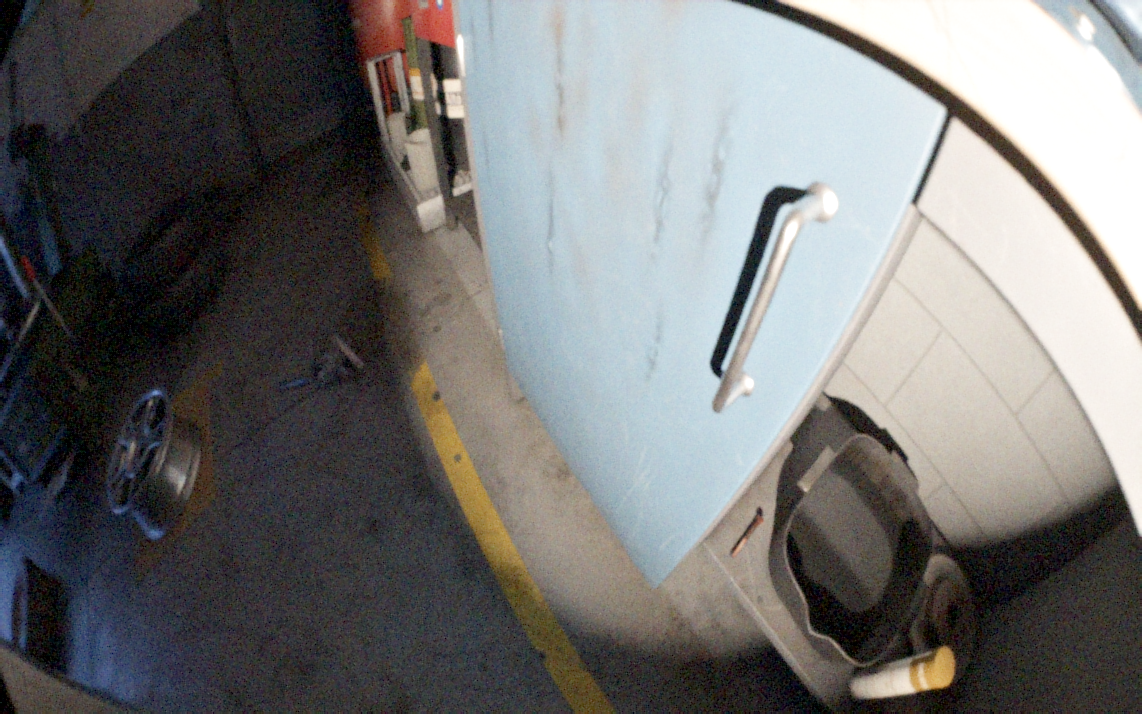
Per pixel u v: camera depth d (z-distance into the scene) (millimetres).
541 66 302
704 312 267
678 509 426
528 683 648
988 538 524
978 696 343
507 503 869
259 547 717
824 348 189
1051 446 350
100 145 711
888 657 502
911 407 677
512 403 1026
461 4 371
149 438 643
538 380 710
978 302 464
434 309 1219
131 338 1099
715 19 157
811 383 216
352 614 679
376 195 1682
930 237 520
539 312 560
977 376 503
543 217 425
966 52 53
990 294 435
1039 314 77
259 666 549
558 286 466
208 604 587
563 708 623
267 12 1444
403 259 1373
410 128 1795
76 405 579
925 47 64
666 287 293
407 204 1614
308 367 1060
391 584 733
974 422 530
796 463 758
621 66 228
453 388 1045
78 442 584
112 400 860
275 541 737
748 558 645
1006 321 415
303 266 1365
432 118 1149
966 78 57
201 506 731
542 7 261
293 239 1493
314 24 1768
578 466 712
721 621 725
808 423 817
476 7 346
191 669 465
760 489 725
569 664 675
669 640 706
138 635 426
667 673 666
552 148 348
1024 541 424
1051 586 296
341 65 1913
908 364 656
